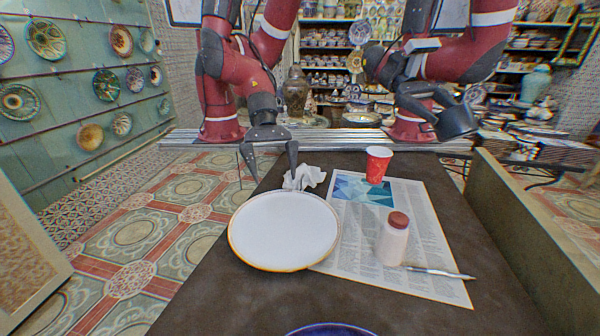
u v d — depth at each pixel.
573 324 0.348
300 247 0.477
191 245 1.653
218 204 2.080
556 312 0.383
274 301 0.383
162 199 2.133
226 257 0.461
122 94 2.004
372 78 0.678
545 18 2.720
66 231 1.607
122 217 1.902
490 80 3.273
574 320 0.347
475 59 0.629
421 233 0.527
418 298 0.391
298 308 0.374
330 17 2.825
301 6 2.869
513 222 0.528
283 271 0.415
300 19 2.840
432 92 0.586
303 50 3.376
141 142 2.259
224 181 2.430
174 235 1.734
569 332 0.354
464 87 3.373
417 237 0.516
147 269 1.467
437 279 0.422
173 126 2.663
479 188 0.722
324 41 2.953
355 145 0.926
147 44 2.234
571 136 2.837
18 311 1.092
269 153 3.071
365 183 0.717
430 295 0.395
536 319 0.360
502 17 0.555
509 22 0.567
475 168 0.763
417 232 0.530
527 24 2.690
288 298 0.388
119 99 1.976
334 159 0.867
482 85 2.982
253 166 0.540
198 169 2.653
